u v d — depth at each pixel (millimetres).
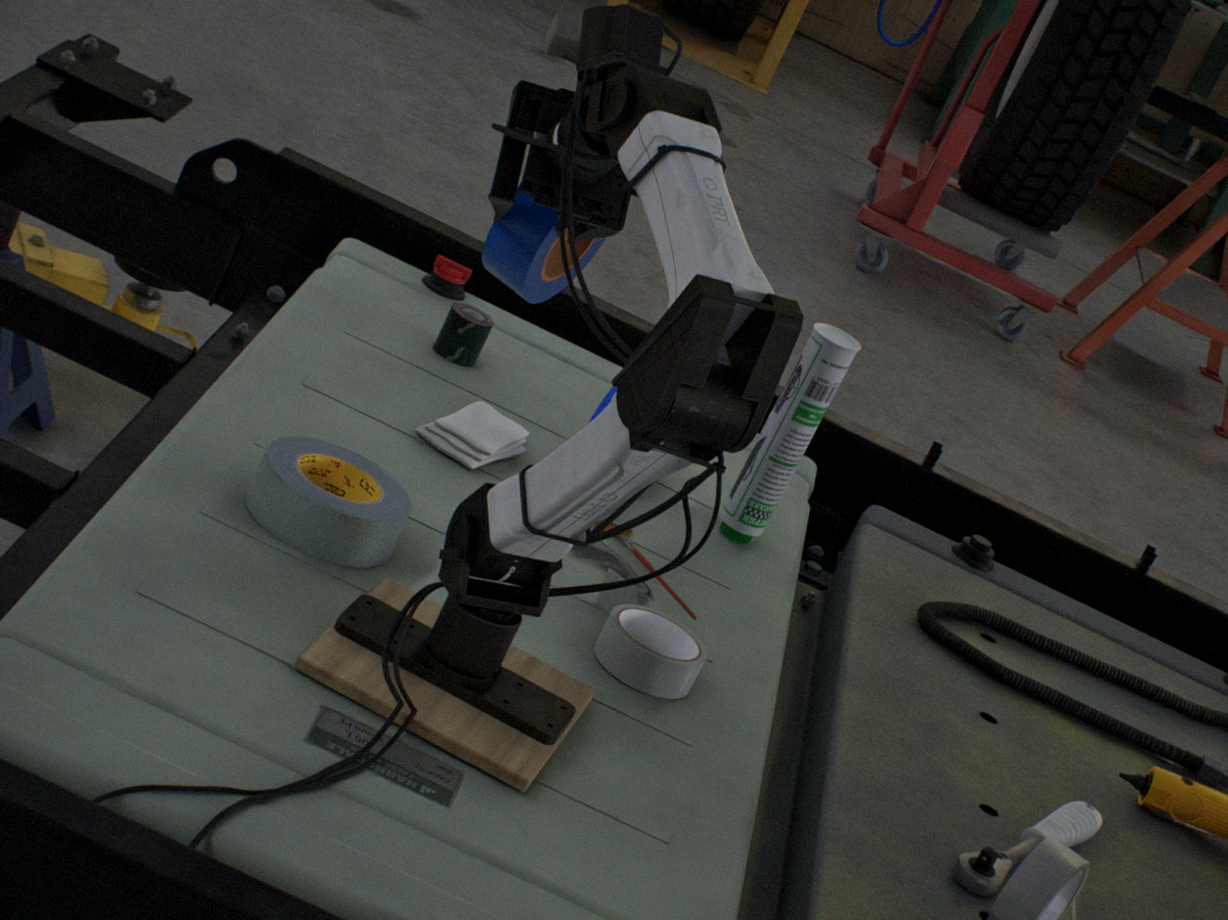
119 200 3132
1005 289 6108
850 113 7565
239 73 5398
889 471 3142
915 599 2803
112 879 1733
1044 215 6133
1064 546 3150
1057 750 2616
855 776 2362
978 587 2941
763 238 6017
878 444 3139
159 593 2107
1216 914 2444
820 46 8222
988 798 2445
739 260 1958
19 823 1727
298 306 2779
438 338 2840
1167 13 5867
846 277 6032
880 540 2934
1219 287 6600
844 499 3159
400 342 2817
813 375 2669
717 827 2180
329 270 2912
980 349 5991
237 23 5703
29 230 3801
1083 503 5326
